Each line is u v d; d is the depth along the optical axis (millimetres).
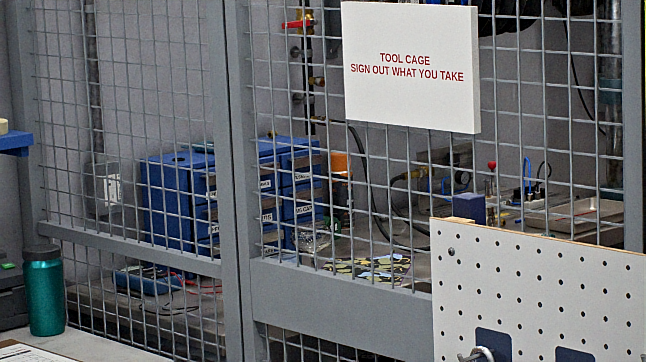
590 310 1450
